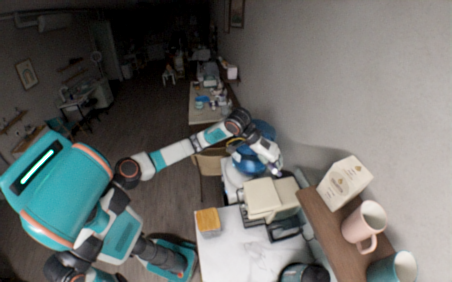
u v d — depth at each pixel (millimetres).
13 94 970
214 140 620
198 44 6882
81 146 259
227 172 916
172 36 6848
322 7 419
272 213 627
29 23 959
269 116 1036
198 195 1792
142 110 3297
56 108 1953
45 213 140
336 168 334
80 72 2531
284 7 637
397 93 257
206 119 1736
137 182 478
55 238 136
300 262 560
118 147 2321
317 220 340
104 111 3077
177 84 4541
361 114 375
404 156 252
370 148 353
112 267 974
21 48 970
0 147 750
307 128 649
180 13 6675
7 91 855
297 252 617
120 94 4033
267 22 843
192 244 1327
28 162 185
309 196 398
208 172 1535
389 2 204
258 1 896
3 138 810
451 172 139
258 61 1089
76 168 226
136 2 3433
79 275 196
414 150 226
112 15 3716
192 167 2129
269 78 957
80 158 243
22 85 1125
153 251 615
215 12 2986
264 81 1040
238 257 607
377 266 194
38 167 210
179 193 1790
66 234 160
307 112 635
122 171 435
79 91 2452
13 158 955
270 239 647
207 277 524
